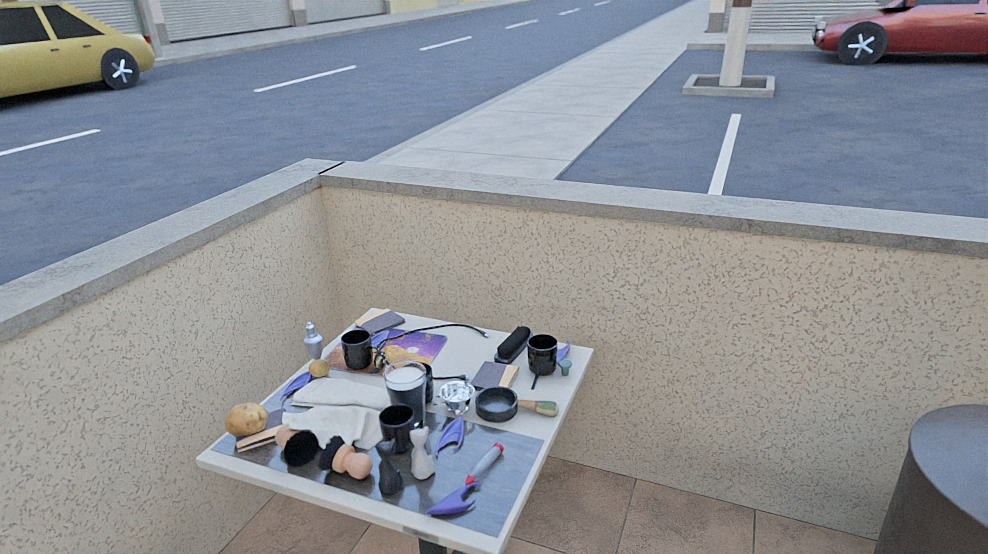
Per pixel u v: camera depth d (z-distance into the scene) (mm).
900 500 1319
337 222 2285
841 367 1808
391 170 2224
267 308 2073
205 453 1355
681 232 1815
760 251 1753
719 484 2142
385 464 1214
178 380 1774
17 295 1417
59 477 1492
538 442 1353
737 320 1865
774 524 2068
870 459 1896
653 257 1880
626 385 2113
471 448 1342
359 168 2257
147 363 1671
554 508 2150
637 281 1934
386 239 2233
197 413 1857
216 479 1970
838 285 1713
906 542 1289
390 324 1798
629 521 2092
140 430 1681
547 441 1356
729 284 1827
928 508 1219
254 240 1972
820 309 1759
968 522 1138
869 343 1749
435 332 1777
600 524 2084
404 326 1812
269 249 2042
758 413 1971
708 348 1940
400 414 1353
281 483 1268
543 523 2094
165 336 1711
